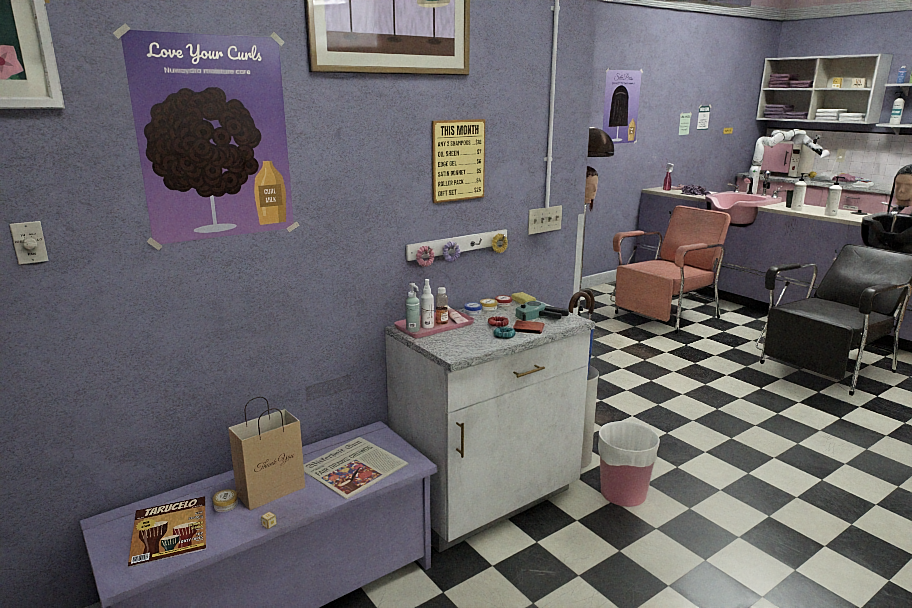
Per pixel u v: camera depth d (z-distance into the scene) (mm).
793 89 6595
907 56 5981
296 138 2186
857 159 6463
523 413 2573
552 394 2650
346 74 2233
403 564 2425
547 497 2918
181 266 2071
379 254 2500
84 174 1847
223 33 1968
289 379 2408
